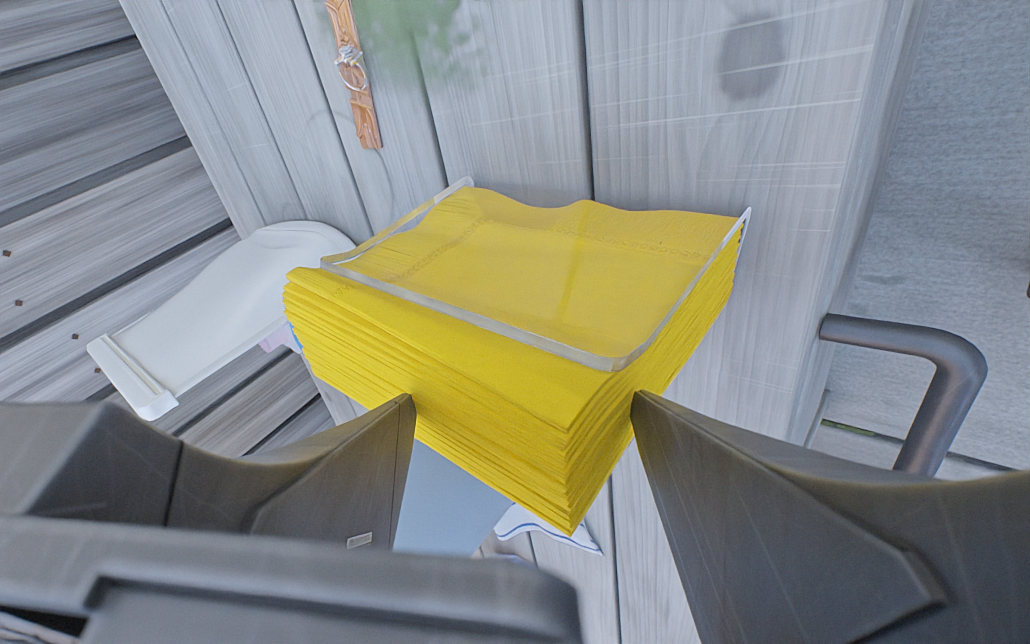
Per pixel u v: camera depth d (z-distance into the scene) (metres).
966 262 0.531
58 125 0.493
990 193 0.489
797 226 0.164
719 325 0.204
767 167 0.161
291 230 0.393
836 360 0.683
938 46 0.459
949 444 0.185
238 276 0.362
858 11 0.127
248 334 0.309
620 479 0.313
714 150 0.169
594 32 0.174
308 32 0.278
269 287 0.332
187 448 0.053
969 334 0.564
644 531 0.328
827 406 0.729
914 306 0.585
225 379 0.689
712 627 0.090
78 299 0.555
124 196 0.550
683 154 0.176
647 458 0.121
